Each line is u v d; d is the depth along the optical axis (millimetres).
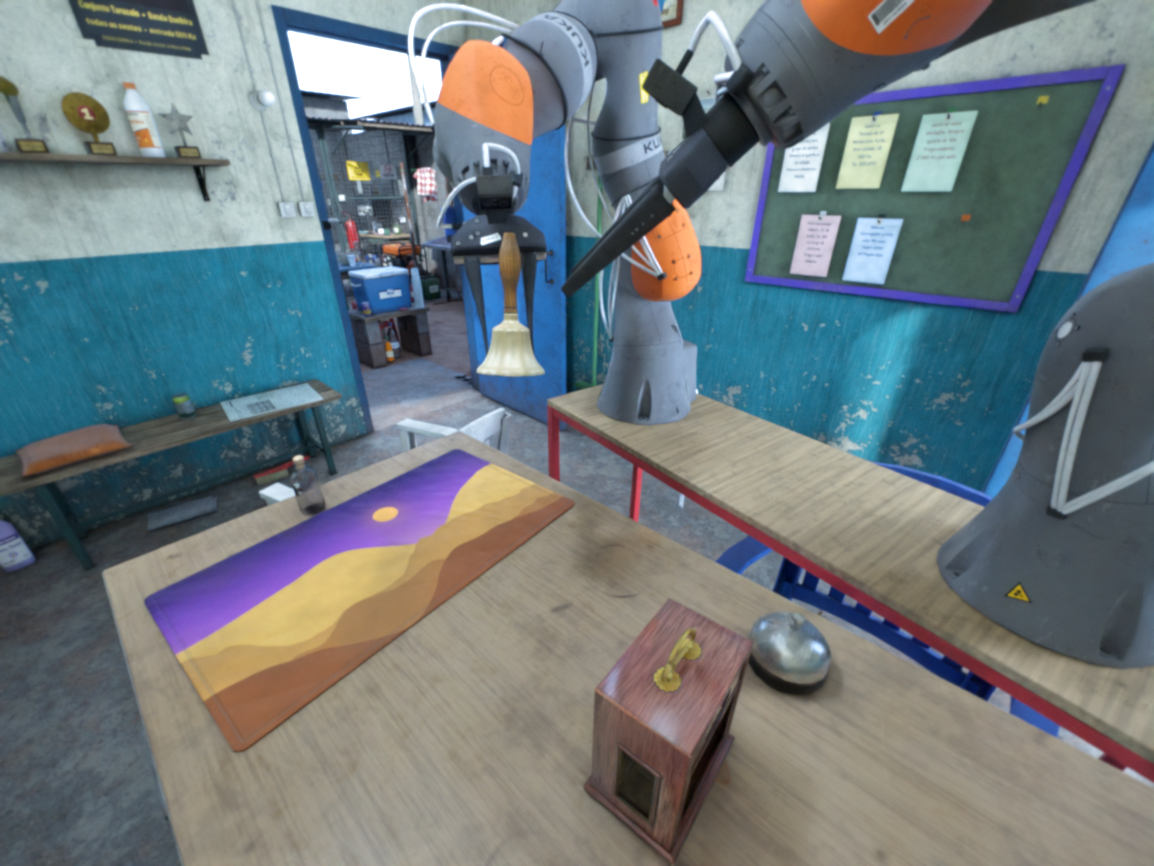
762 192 1927
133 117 1828
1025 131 1398
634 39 800
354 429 2997
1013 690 569
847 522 810
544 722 485
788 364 2112
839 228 1796
